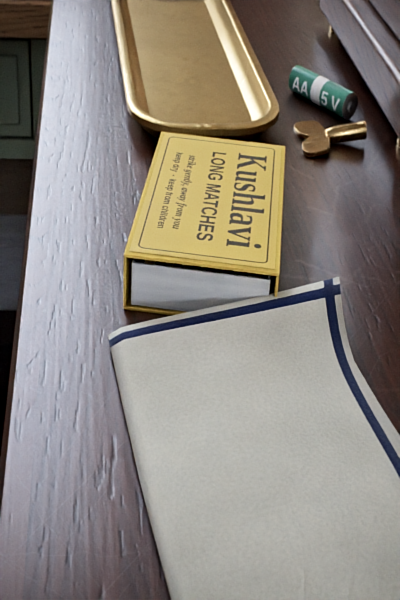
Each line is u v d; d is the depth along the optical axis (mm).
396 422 343
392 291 414
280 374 351
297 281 415
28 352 361
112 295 397
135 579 278
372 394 350
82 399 341
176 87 578
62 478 309
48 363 357
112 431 329
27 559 281
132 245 383
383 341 383
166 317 372
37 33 887
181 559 280
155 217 403
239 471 309
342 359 360
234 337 364
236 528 290
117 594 273
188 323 370
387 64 541
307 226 456
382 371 367
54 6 696
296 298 378
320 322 372
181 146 461
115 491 306
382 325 393
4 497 300
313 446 320
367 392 346
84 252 423
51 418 332
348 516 296
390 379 363
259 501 299
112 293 398
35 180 474
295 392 343
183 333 366
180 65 608
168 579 275
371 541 288
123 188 474
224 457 314
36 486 305
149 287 384
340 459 316
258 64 585
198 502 298
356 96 560
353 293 411
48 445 321
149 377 347
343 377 352
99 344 369
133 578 278
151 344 361
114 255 422
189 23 676
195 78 592
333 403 339
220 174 440
